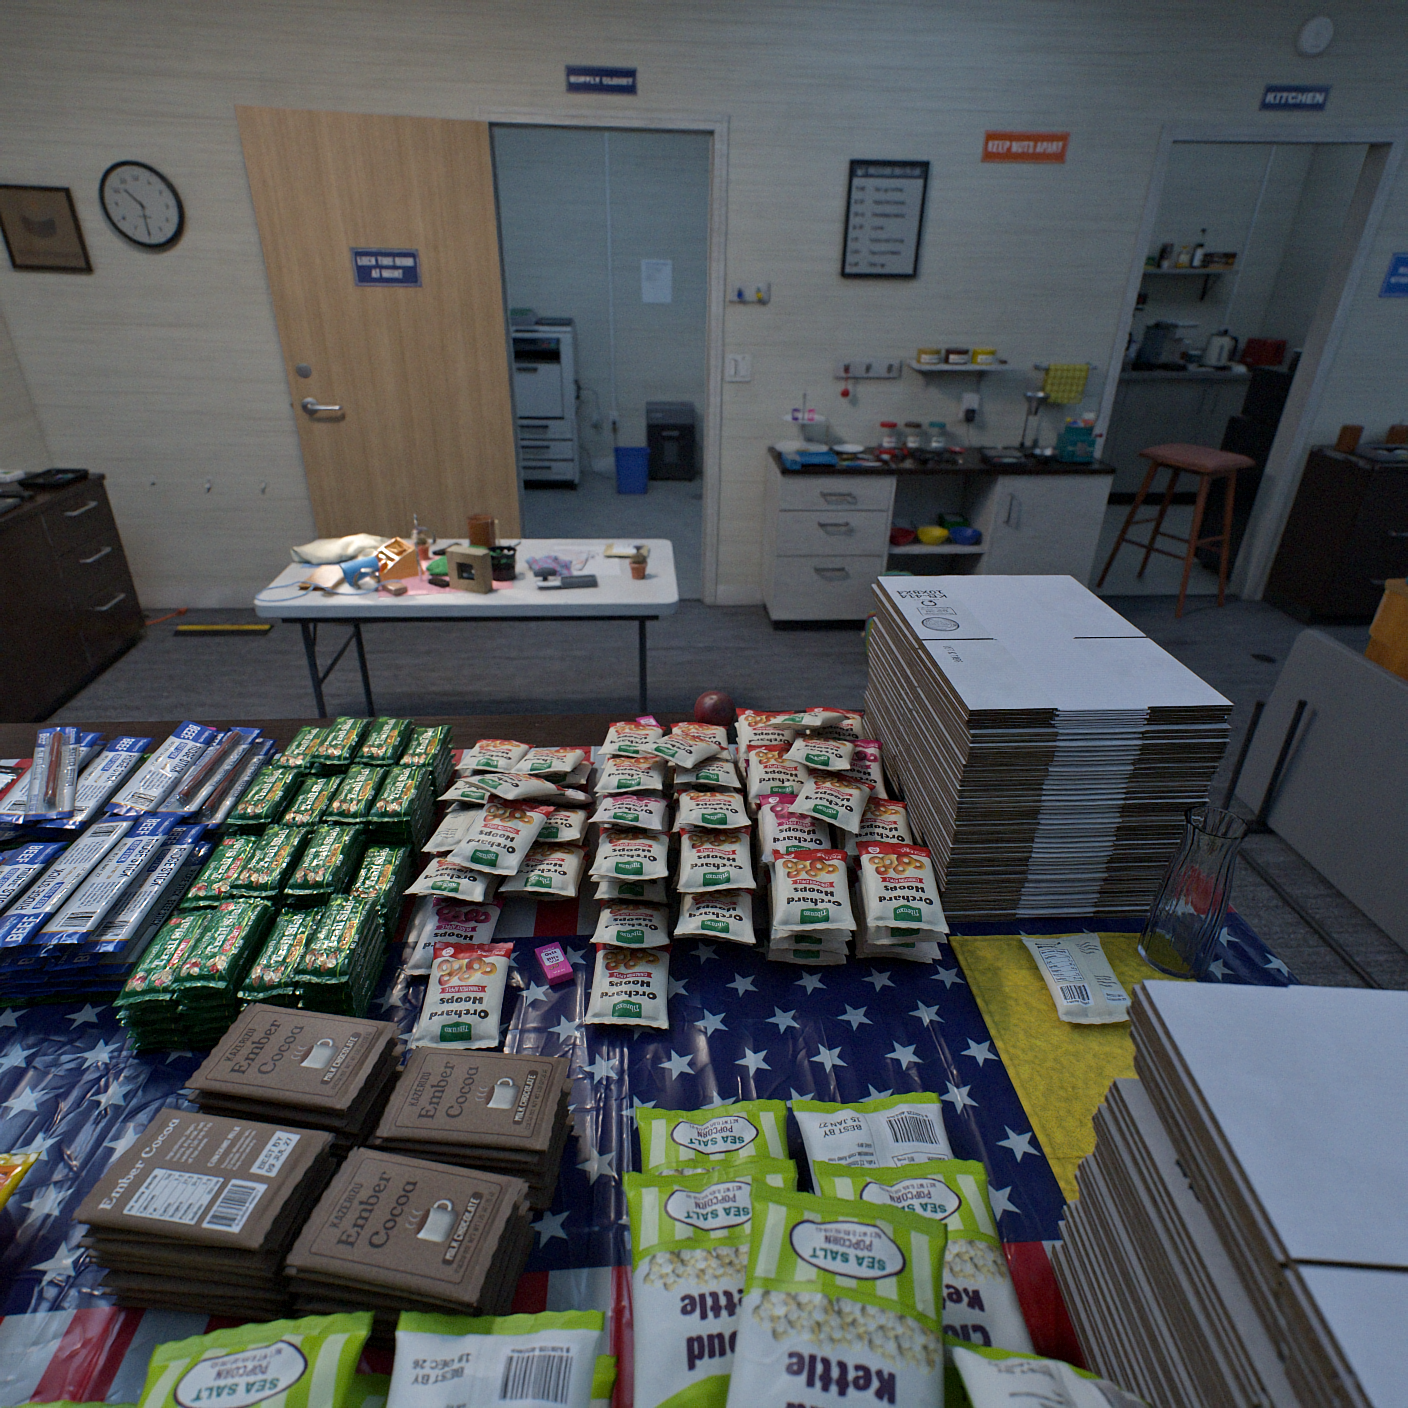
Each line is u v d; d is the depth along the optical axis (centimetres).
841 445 430.4
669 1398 62.9
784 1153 85.3
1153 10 366.3
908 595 138.7
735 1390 59.5
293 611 261.2
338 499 405.6
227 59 351.2
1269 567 481.5
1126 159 389.1
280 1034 86.4
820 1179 78.2
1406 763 247.7
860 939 113.4
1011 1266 80.4
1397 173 400.2
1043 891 119.1
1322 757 275.5
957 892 117.9
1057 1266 78.9
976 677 113.6
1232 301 637.7
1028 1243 82.2
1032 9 362.8
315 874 110.2
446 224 370.6
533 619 272.1
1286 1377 52.3
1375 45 378.1
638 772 128.6
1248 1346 53.7
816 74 366.7
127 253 377.7
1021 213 395.2
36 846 121.5
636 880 119.1
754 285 398.4
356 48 352.3
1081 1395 58.8
